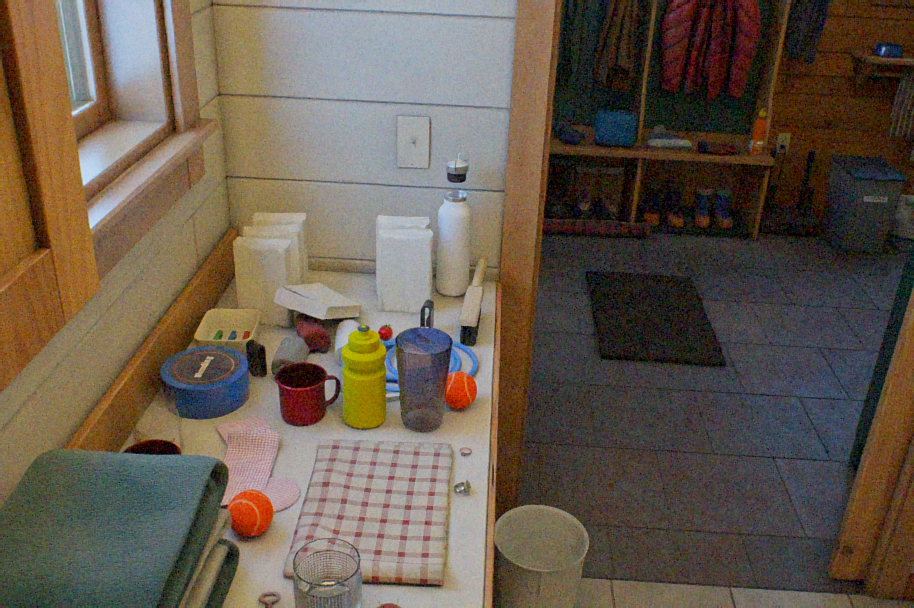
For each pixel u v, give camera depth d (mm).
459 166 1838
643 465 2921
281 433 1487
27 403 1167
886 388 2193
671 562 2519
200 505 1051
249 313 1776
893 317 2705
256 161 1958
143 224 1476
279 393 1499
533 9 1763
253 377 1641
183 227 1724
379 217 1899
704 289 4149
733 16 4486
